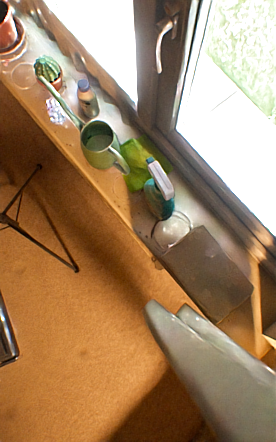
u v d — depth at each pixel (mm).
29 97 1132
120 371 1743
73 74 1144
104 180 1082
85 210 1883
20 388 1736
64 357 1758
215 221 1057
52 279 1823
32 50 1160
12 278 1827
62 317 1791
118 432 1697
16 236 1864
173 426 1698
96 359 1754
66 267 1833
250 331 1002
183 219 1059
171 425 1699
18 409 1719
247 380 269
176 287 1809
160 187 807
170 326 591
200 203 1067
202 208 1064
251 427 205
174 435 1691
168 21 578
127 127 1111
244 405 233
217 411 242
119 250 1845
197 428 1695
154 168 807
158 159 1084
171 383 1731
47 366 1751
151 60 668
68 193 1900
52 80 1061
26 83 1140
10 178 1918
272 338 919
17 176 1919
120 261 1835
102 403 1719
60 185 1908
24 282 1823
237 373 290
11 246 1855
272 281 1025
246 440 196
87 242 1854
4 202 1896
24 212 1885
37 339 1774
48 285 1818
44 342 1771
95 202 1890
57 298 1807
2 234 1866
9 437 1699
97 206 1886
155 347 1760
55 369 1749
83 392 1729
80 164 1092
